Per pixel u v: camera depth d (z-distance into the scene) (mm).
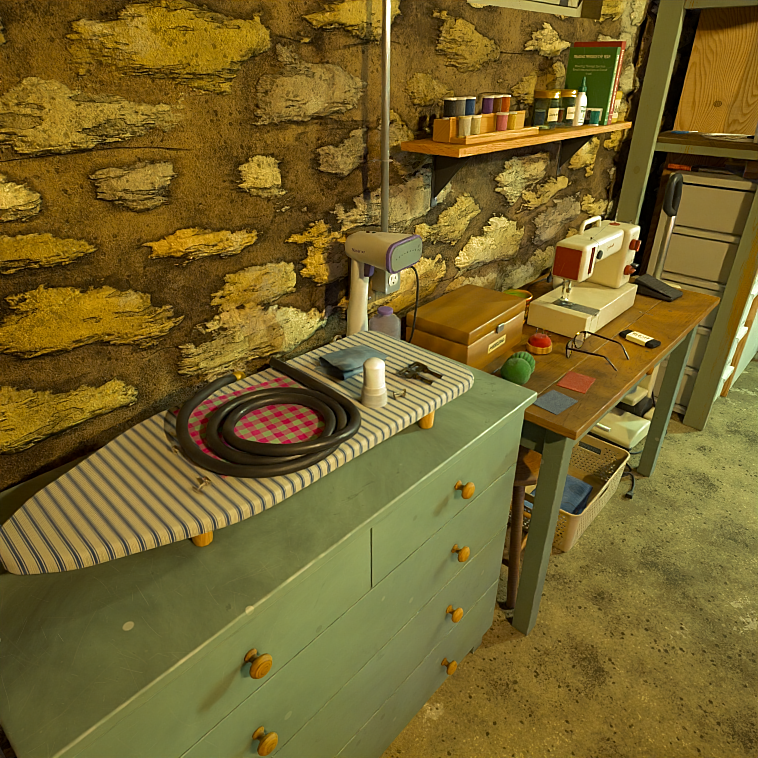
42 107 814
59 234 899
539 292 1956
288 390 948
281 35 1077
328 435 836
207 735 750
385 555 952
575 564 1857
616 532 1986
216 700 739
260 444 782
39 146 837
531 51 1676
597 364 1487
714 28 2319
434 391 983
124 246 983
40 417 958
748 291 2222
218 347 1177
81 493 743
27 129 811
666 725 1405
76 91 847
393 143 1373
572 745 1362
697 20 2576
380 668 1089
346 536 817
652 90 2198
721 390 2759
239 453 791
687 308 1837
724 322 2320
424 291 1656
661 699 1463
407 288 1590
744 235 2164
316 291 1364
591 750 1352
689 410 2547
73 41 826
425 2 1321
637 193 2369
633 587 1777
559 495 1393
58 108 827
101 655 649
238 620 695
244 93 1057
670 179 2086
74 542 667
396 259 1129
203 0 935
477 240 1804
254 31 1009
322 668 920
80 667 636
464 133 1294
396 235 1170
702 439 2487
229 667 736
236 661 743
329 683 955
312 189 1247
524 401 1148
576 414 1272
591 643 1603
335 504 874
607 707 1443
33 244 863
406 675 1199
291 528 828
